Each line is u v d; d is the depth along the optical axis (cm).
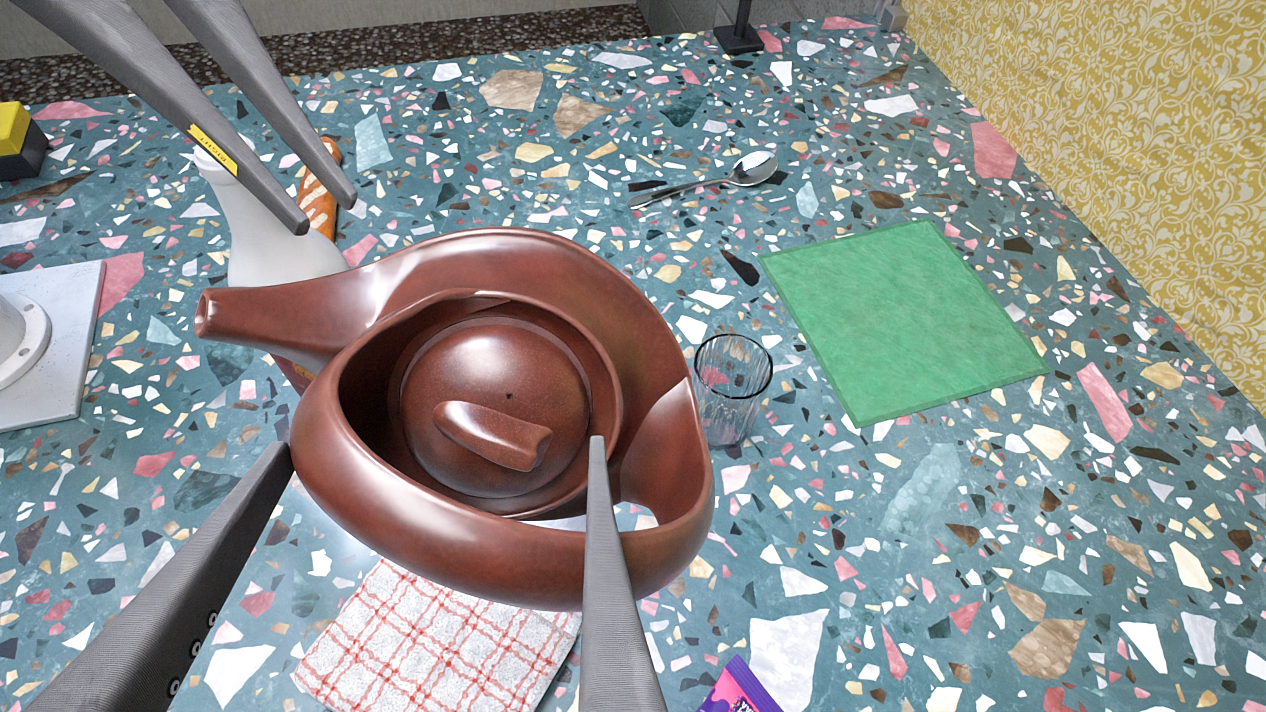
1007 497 62.3
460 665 49.9
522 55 98.4
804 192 84.9
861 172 87.8
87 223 74.7
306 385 55.9
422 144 85.7
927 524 60.3
